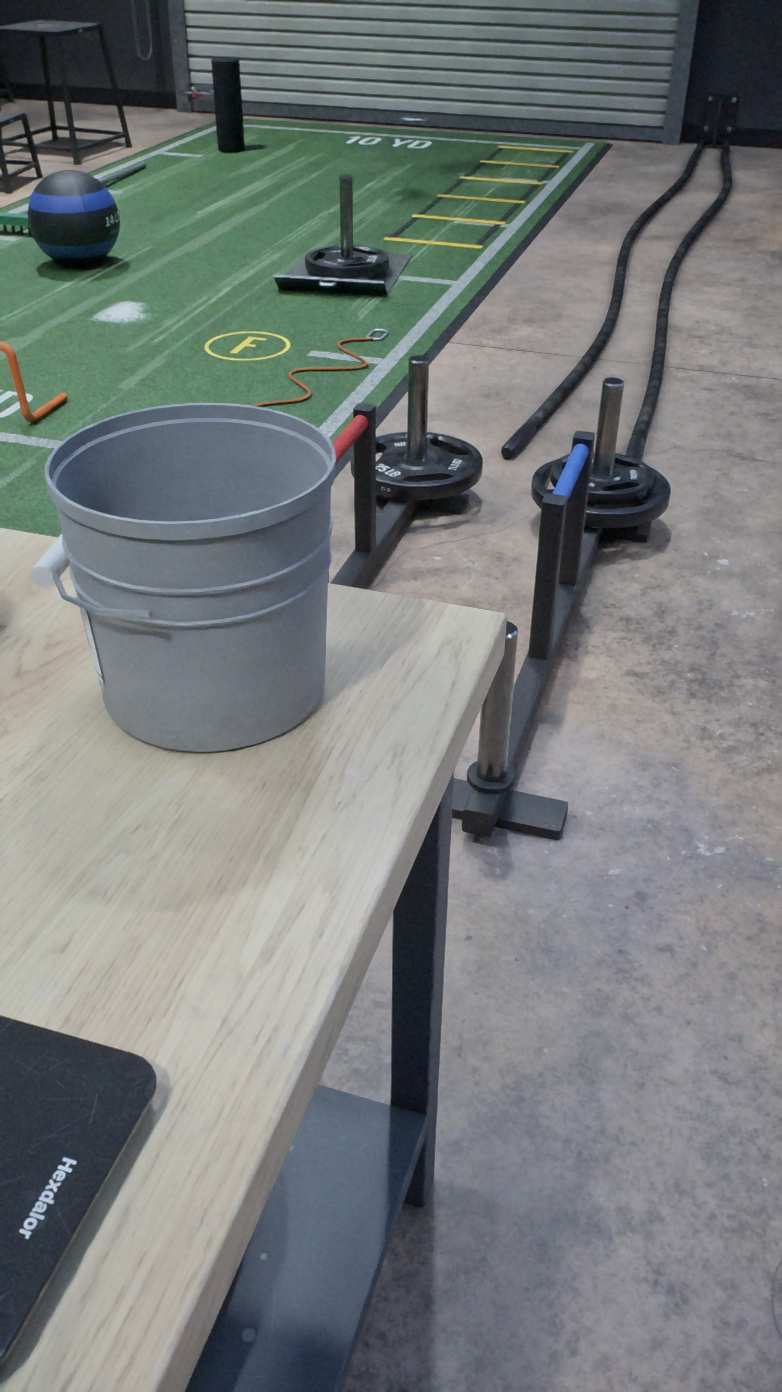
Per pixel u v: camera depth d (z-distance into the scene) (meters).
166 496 0.887
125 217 5.236
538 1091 1.535
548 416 3.408
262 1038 0.628
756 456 3.187
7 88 7.676
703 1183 1.429
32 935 0.687
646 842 1.927
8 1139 0.557
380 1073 1.556
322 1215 1.191
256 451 0.870
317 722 0.859
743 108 6.586
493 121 6.965
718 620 2.494
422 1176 1.361
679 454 3.194
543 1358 1.261
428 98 7.028
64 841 0.753
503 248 4.856
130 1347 0.497
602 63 6.641
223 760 0.822
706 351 3.871
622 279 4.420
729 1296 1.317
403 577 2.635
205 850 0.747
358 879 0.727
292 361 3.743
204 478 0.888
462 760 2.100
